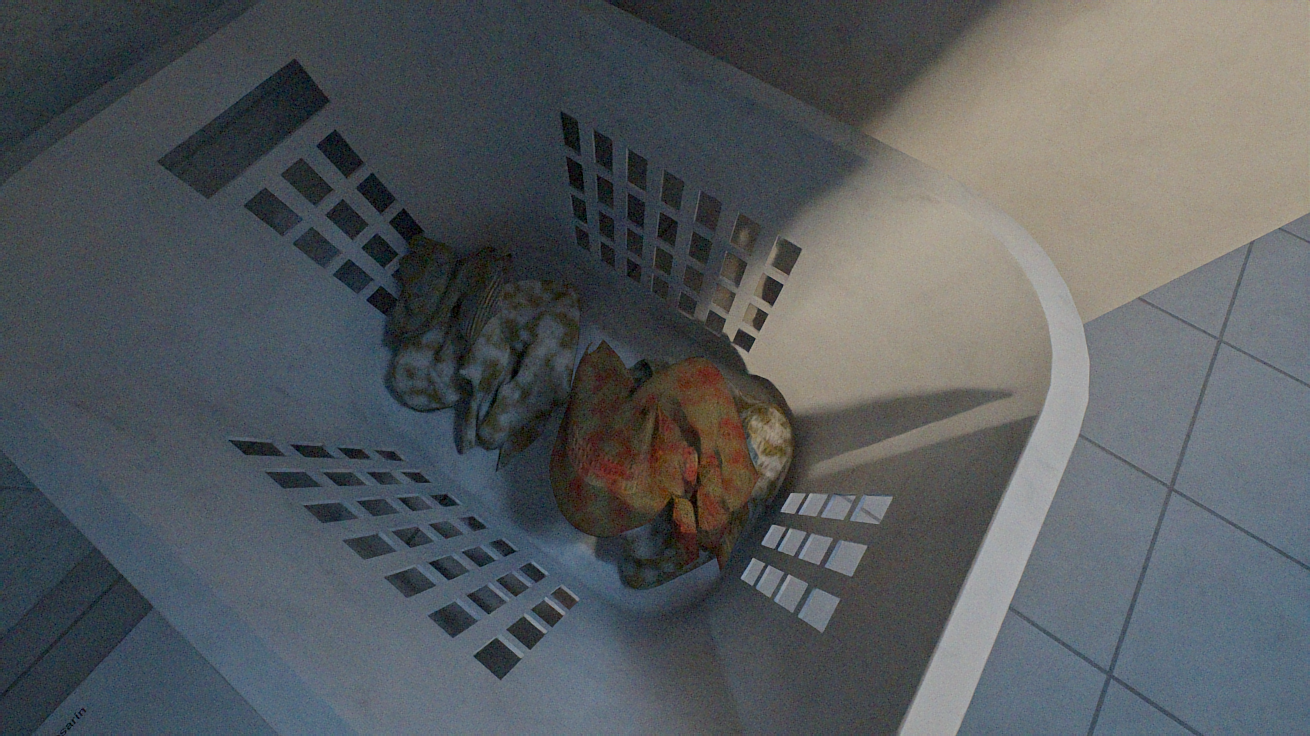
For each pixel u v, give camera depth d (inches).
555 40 12.30
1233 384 19.57
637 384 15.63
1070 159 10.57
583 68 12.45
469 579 12.01
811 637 9.86
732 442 14.00
